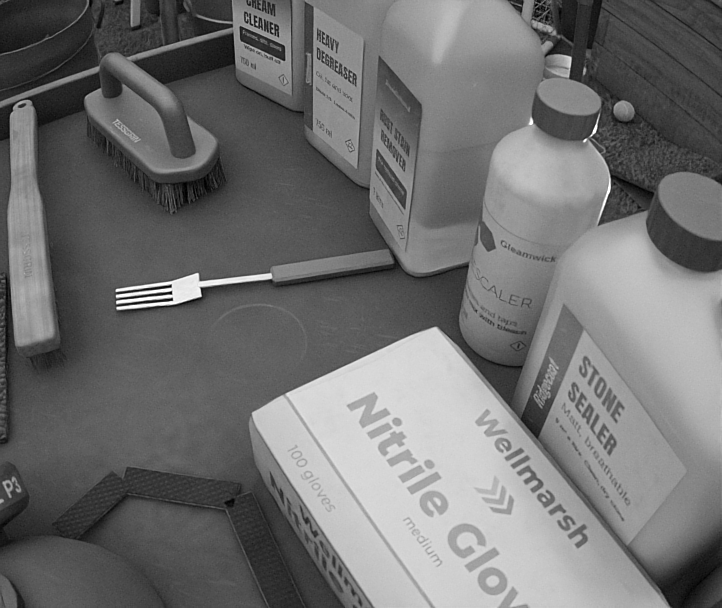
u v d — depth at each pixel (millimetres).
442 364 418
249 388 483
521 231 411
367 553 346
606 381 331
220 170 598
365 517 358
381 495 366
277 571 399
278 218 583
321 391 404
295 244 566
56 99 654
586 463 367
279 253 559
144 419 465
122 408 469
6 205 590
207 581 398
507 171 400
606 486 354
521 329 467
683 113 2054
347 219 584
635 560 342
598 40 2261
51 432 455
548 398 386
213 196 598
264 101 685
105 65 585
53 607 320
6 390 468
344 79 546
